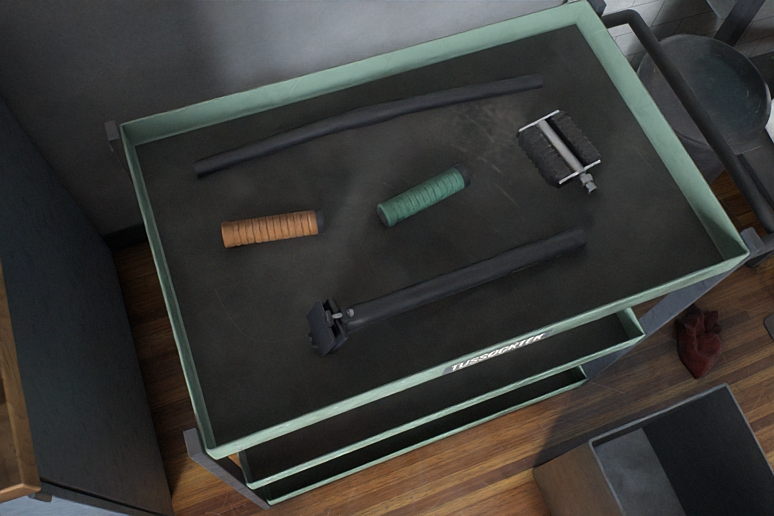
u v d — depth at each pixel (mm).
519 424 1587
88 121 1296
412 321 832
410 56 973
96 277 1401
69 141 1325
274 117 950
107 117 1305
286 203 894
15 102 1185
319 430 1096
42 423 837
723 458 1306
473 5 1405
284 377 797
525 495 1522
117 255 1723
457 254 873
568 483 1340
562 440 1576
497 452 1559
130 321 1653
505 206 905
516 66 1005
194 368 797
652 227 901
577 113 973
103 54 1166
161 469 1424
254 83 1371
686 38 1467
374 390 751
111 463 1078
